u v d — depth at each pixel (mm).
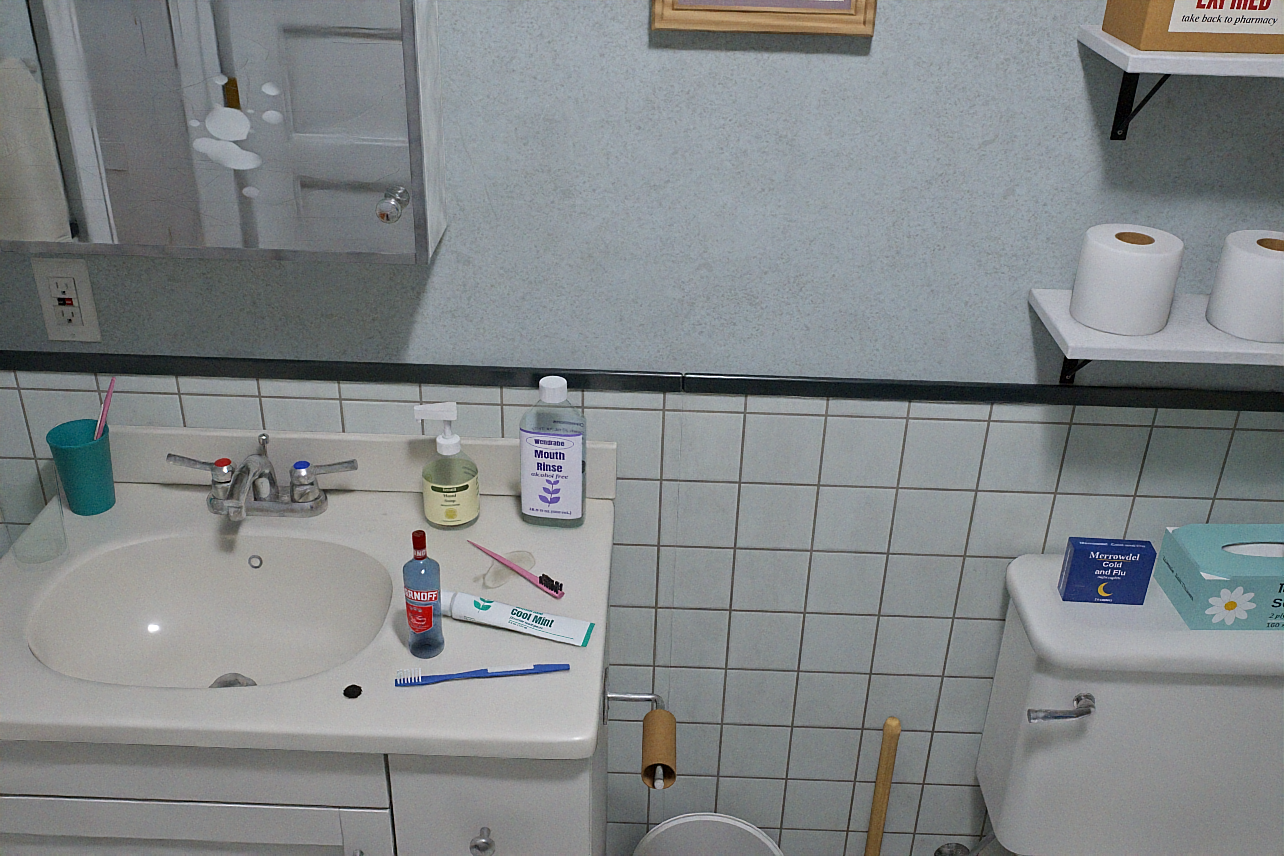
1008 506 1677
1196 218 1486
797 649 1802
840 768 1910
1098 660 1509
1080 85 1414
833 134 1448
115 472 1665
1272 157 1448
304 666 1549
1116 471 1647
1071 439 1626
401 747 1260
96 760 1299
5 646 1361
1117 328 1401
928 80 1416
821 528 1702
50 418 1650
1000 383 1589
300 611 1591
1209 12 1230
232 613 1593
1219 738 1583
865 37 1395
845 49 1402
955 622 1772
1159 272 1367
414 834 1339
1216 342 1394
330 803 1320
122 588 1556
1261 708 1558
